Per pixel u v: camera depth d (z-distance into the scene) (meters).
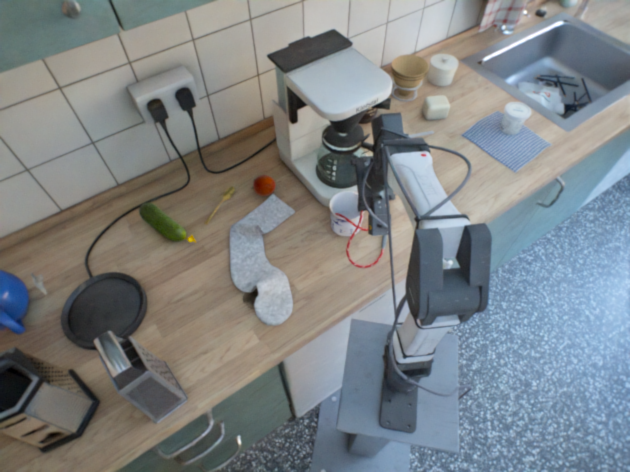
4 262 1.004
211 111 1.108
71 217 1.074
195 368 0.853
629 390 1.682
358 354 0.882
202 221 1.065
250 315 0.917
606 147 1.404
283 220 1.057
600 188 1.987
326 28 1.133
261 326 0.902
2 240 1.005
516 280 1.974
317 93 0.859
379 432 0.796
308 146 1.110
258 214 1.065
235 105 1.138
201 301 0.938
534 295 1.929
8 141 0.861
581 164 1.362
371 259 0.994
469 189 1.113
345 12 1.132
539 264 2.022
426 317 0.529
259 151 1.197
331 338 1.087
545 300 1.913
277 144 1.140
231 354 0.868
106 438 0.780
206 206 1.093
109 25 0.527
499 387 1.698
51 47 0.507
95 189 1.066
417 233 0.497
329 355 1.199
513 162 1.163
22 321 0.916
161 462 0.991
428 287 0.506
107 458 0.761
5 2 0.451
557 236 2.112
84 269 0.990
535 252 2.061
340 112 0.827
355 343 0.896
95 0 0.499
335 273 0.974
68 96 0.868
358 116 0.894
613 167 1.787
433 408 0.819
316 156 1.129
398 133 0.713
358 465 1.536
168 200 1.106
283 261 0.994
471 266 0.502
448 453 1.565
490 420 1.628
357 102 0.840
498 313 1.881
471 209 1.075
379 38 1.277
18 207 0.977
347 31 1.186
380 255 0.991
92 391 0.829
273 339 0.886
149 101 0.924
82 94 0.882
